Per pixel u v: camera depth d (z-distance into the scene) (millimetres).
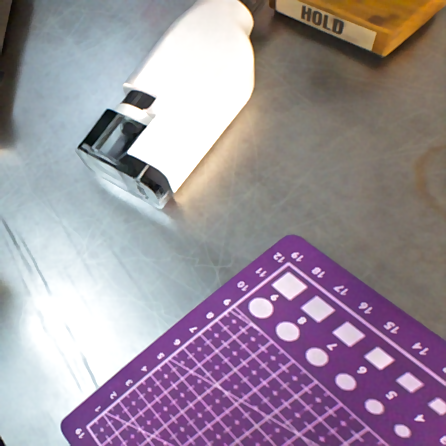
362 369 207
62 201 295
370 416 201
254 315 228
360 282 216
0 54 340
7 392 270
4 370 275
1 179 321
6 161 324
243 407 219
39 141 318
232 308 233
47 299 278
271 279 230
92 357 256
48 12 352
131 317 254
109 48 318
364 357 208
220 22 251
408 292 212
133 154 247
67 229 287
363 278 219
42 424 257
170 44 259
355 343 210
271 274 231
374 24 232
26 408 263
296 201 240
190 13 260
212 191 258
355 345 210
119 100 301
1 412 268
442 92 231
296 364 216
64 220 290
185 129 240
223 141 265
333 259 226
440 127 227
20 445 258
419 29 244
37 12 356
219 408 222
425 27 244
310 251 227
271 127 257
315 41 263
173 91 249
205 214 256
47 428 255
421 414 196
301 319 220
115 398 242
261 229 242
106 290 265
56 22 345
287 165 247
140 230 268
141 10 317
